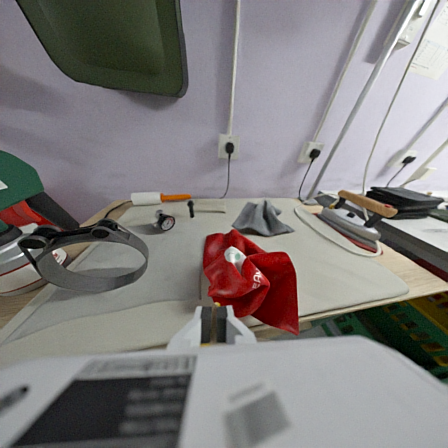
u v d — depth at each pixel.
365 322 0.786
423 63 0.439
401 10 0.355
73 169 0.464
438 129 0.606
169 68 0.285
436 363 0.602
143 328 0.178
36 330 0.168
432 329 0.610
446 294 0.827
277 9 0.323
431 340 0.614
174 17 0.242
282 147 0.538
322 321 0.584
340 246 0.347
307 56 0.383
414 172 0.691
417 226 0.432
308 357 0.055
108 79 0.284
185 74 0.310
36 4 0.214
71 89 0.348
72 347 0.158
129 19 0.220
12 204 0.205
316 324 0.618
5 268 0.193
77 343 0.161
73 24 0.218
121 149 0.450
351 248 0.349
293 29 0.347
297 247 0.337
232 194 0.642
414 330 0.664
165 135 0.446
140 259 0.272
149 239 0.324
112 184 0.518
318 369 0.050
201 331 0.088
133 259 0.271
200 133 0.459
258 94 0.419
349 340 0.064
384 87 0.465
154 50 0.257
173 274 0.248
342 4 0.335
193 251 0.301
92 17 0.214
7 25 0.278
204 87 0.388
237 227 0.391
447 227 0.441
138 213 0.424
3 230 0.195
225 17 0.317
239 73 0.382
